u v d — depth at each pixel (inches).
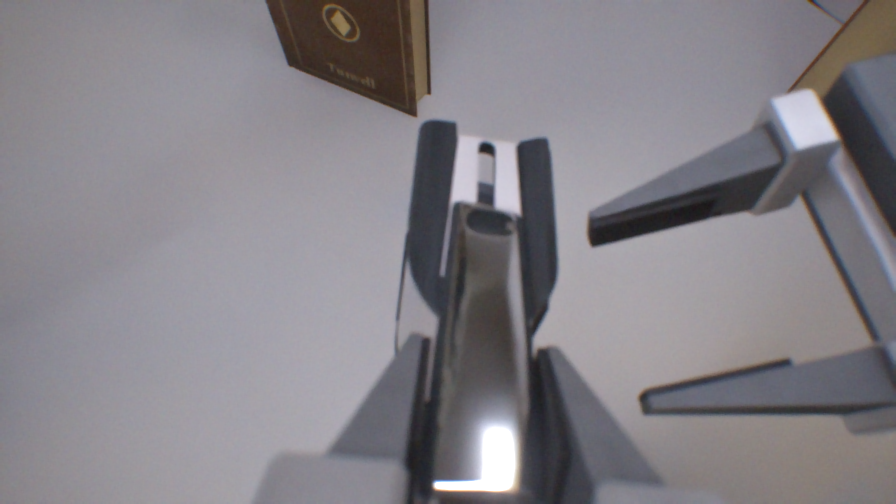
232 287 19.53
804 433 18.01
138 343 18.66
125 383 18.13
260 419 17.78
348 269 19.91
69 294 19.29
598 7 25.31
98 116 22.27
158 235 20.26
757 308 19.69
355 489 2.65
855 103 5.12
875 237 5.09
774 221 21.10
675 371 18.72
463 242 4.99
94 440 17.41
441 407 4.07
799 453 17.76
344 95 22.99
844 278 5.99
